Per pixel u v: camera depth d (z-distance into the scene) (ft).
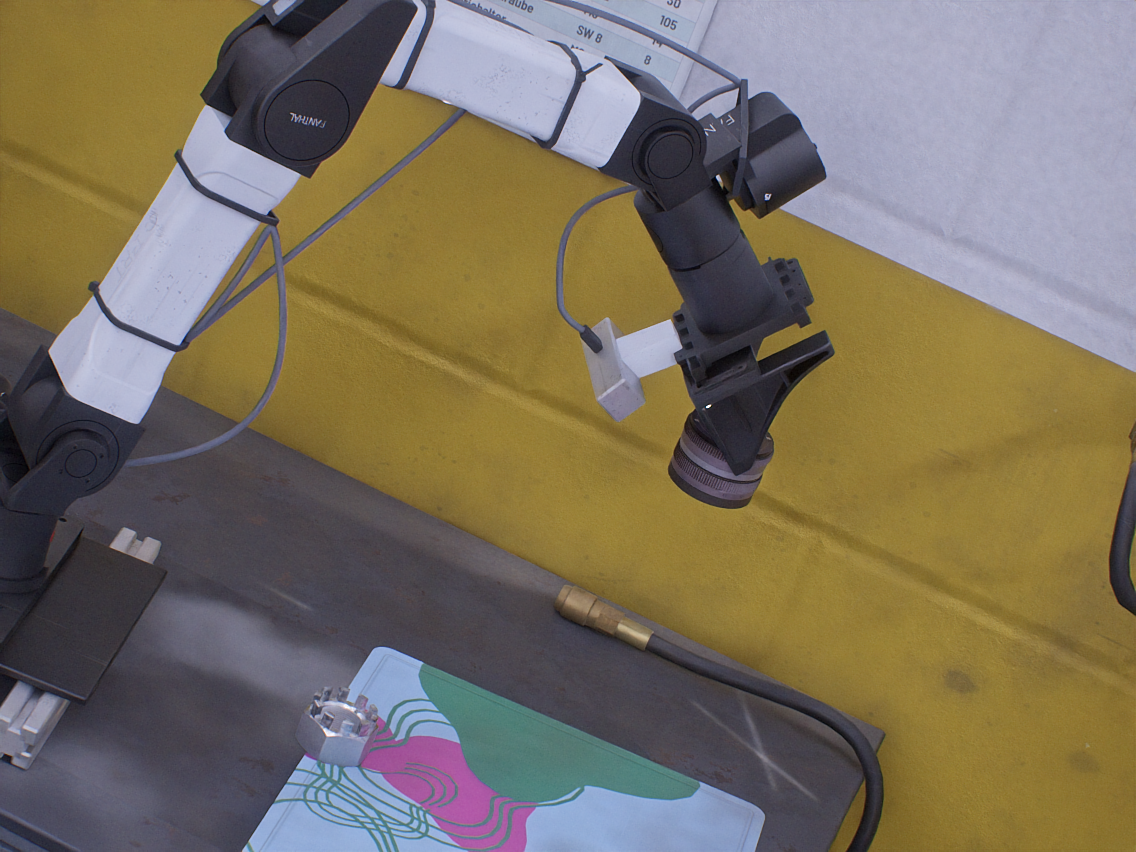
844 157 6.998
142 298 5.983
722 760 6.957
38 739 5.882
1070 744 7.287
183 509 7.115
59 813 5.809
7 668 5.987
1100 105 6.781
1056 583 7.170
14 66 7.558
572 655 7.158
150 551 6.667
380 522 7.422
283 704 6.484
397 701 6.662
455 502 7.572
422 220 7.360
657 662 7.281
